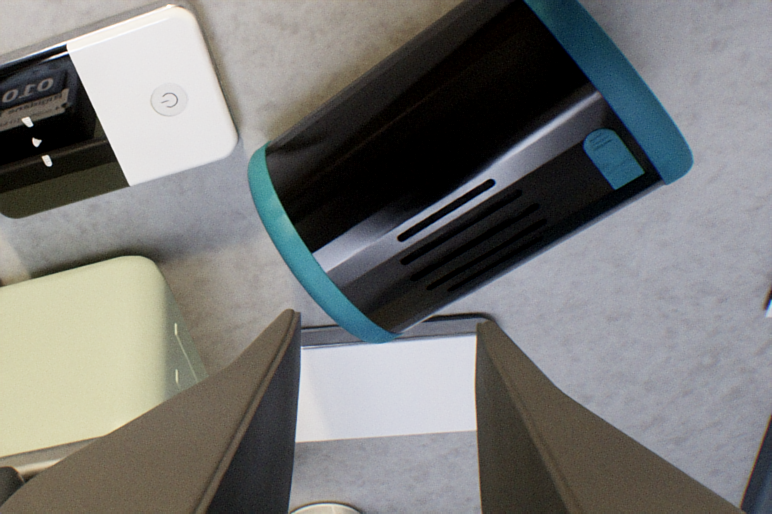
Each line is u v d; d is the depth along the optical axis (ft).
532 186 0.757
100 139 0.997
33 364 0.999
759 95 0.982
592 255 1.126
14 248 1.157
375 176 0.806
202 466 0.293
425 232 0.796
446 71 0.787
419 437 1.350
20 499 0.276
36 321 1.064
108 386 0.925
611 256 1.125
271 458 0.377
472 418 1.251
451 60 0.788
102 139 0.997
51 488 0.282
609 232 1.103
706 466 1.363
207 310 1.210
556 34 0.728
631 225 1.095
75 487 0.282
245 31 0.961
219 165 1.066
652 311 1.178
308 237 0.839
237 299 1.195
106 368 0.950
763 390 1.259
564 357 1.236
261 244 1.137
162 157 1.008
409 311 0.856
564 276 1.148
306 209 0.842
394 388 1.220
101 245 1.148
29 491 0.281
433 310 0.871
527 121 0.741
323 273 0.836
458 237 0.792
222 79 0.997
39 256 1.164
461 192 0.774
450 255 0.854
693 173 1.046
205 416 0.333
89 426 0.894
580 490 0.270
